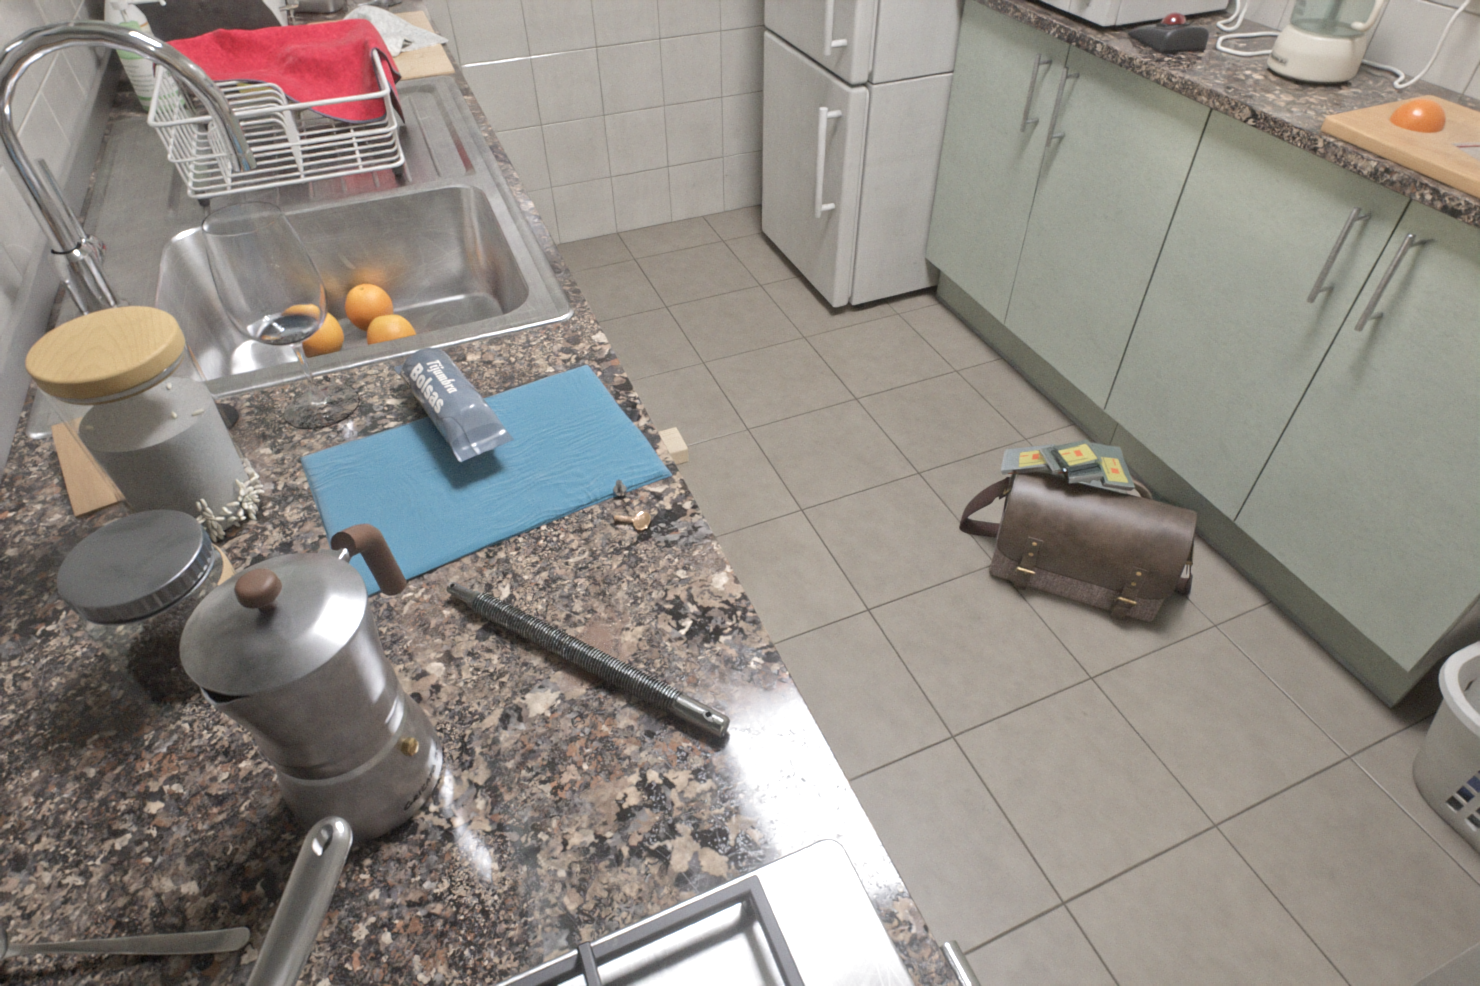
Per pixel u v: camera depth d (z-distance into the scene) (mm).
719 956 495
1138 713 1633
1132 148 1769
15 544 736
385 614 682
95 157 1310
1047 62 1905
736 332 2571
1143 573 1665
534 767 587
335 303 1276
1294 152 1457
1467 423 1321
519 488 782
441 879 532
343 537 514
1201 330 1732
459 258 1310
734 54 2796
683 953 496
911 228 2515
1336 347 1481
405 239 1263
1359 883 1404
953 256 2458
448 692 630
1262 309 1593
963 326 2595
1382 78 1574
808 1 2234
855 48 2096
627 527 751
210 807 566
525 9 2472
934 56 2193
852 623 1787
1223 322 1679
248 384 894
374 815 533
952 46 2196
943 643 1750
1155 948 1333
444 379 813
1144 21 1829
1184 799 1509
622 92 2729
